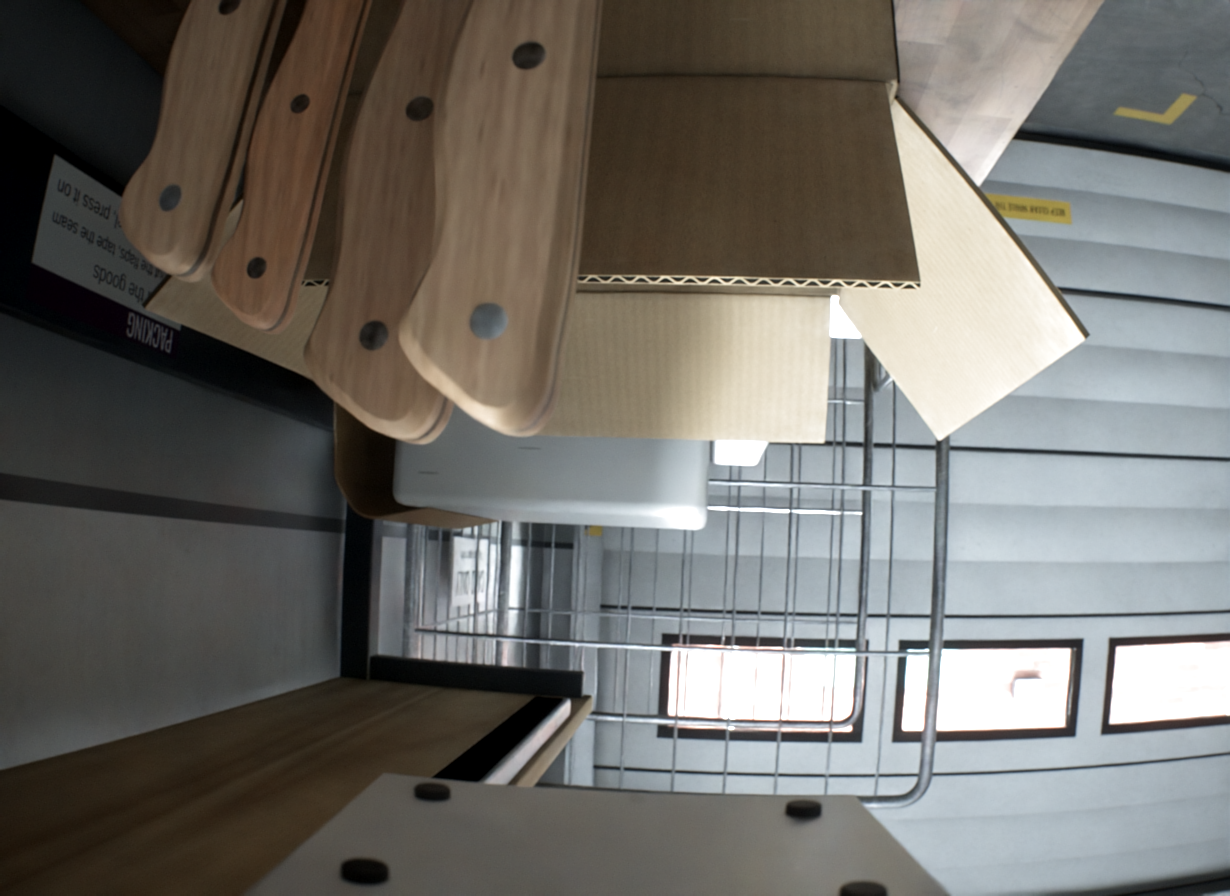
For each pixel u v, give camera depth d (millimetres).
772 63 368
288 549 1043
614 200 325
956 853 2540
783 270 298
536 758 786
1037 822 2528
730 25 372
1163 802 2496
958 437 2543
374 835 124
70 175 548
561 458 837
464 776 610
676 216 318
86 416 645
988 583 2536
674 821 144
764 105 355
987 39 602
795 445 2622
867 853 126
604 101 365
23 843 387
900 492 2585
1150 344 2523
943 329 503
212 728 759
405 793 150
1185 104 2211
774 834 137
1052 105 2386
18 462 560
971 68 648
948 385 562
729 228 312
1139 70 2092
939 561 1347
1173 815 2485
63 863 377
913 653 1342
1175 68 2035
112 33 611
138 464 724
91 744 637
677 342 726
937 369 562
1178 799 2493
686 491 825
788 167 330
